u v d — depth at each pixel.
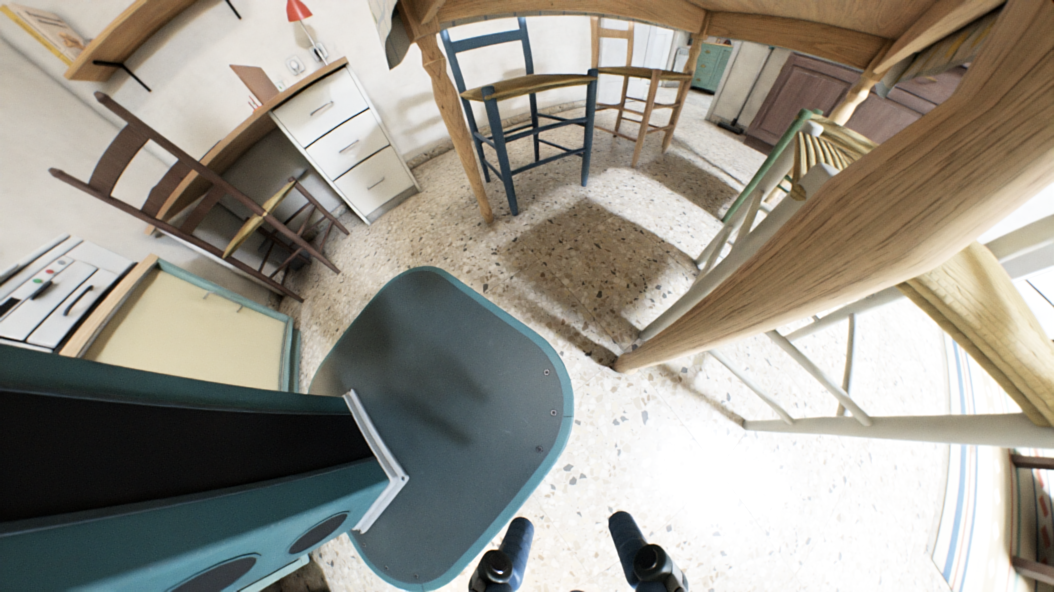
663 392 0.399
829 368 0.289
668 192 0.725
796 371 0.322
